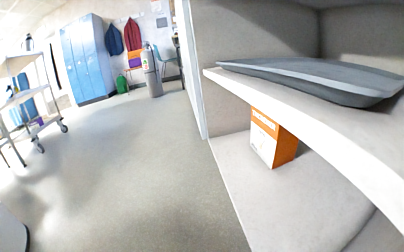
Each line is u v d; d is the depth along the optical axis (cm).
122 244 24.4
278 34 38.9
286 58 35.0
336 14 29.5
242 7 33.7
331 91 6.8
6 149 78.5
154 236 28.0
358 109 6.2
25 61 55.6
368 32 20.4
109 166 56.4
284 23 37.5
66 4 153.5
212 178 46.8
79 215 30.0
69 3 155.7
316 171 27.4
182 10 33.2
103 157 63.3
